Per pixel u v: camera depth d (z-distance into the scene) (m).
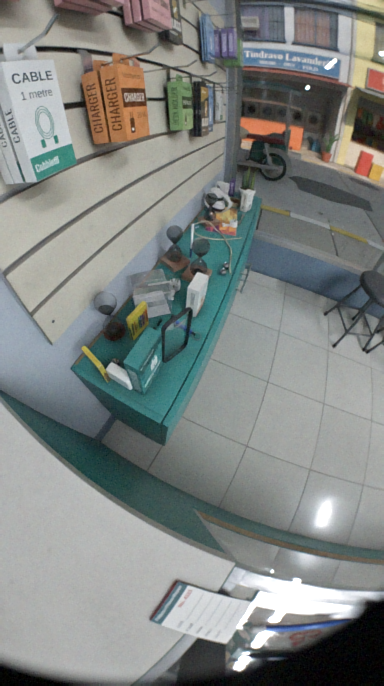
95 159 0.367
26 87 0.141
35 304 0.373
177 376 0.508
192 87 0.511
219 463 0.849
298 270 1.465
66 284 0.427
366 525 0.367
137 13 0.209
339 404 0.884
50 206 0.328
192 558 0.125
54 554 0.134
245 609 0.065
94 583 0.110
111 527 0.159
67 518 0.167
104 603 0.091
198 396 1.115
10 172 0.213
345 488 0.562
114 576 0.117
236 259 0.782
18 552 0.130
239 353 1.255
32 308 0.369
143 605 0.089
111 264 0.539
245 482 0.756
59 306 0.429
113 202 0.460
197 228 0.959
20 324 0.377
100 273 0.513
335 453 0.711
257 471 0.779
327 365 1.069
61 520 0.164
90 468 0.287
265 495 0.685
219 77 0.710
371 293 0.831
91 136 0.335
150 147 0.496
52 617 0.072
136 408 0.465
